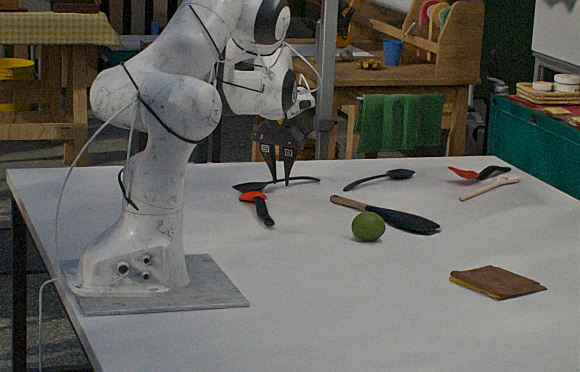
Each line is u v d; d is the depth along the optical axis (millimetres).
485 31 8452
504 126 4115
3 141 6816
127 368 2130
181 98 2353
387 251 2799
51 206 3007
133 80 2405
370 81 4384
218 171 3387
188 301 2418
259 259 2705
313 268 2666
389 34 4844
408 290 2563
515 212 3143
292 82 2999
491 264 2746
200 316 2373
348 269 2670
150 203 2426
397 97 4366
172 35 2453
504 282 2582
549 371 2201
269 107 2990
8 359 4065
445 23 4427
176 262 2469
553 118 3894
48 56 6790
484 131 4695
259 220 2977
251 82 2983
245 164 3472
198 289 2484
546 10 5578
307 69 4507
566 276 2693
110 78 2429
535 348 2299
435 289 2576
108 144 6861
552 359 2253
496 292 2525
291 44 5019
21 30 5768
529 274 2694
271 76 2988
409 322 2393
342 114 7883
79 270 2470
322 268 2668
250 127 7416
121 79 2417
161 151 2392
